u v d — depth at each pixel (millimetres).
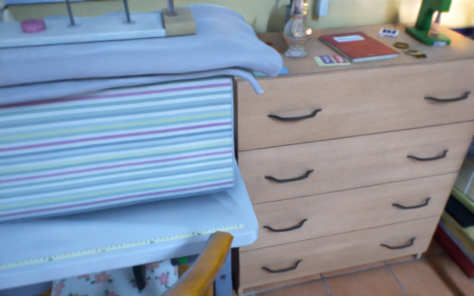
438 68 1104
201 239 789
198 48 685
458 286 1578
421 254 1715
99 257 749
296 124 1098
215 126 811
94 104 720
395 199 1392
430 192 1417
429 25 1275
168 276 1022
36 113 704
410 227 1512
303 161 1184
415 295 1542
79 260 743
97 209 859
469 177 1676
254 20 1306
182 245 780
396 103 1141
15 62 628
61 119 722
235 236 802
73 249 765
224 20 840
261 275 1460
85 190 823
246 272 1428
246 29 835
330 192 1293
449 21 1488
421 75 1104
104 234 799
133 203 876
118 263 766
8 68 622
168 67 663
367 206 1378
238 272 1449
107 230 808
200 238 791
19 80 627
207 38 727
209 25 782
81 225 820
